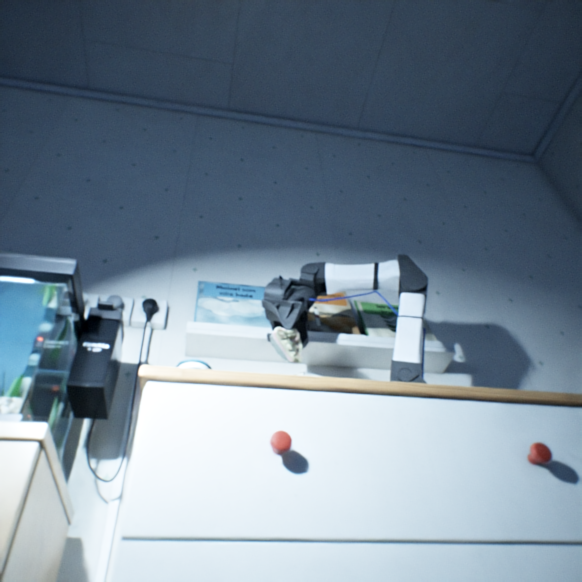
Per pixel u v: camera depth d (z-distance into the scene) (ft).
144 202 5.709
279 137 7.292
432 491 2.365
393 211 6.499
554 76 7.373
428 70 7.217
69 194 5.569
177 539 2.043
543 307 5.703
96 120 6.718
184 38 6.744
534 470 2.544
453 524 2.272
